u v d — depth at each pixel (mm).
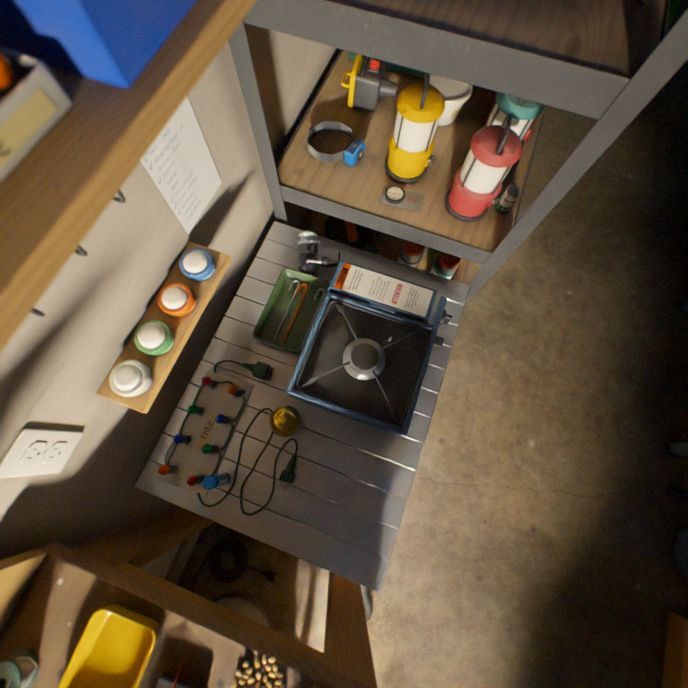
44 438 495
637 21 440
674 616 1267
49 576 516
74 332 487
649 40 429
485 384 1548
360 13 442
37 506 534
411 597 1292
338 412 730
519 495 1407
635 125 2047
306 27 480
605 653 1246
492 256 773
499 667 1229
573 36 430
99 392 567
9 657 483
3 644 489
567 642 1255
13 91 169
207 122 594
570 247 1778
